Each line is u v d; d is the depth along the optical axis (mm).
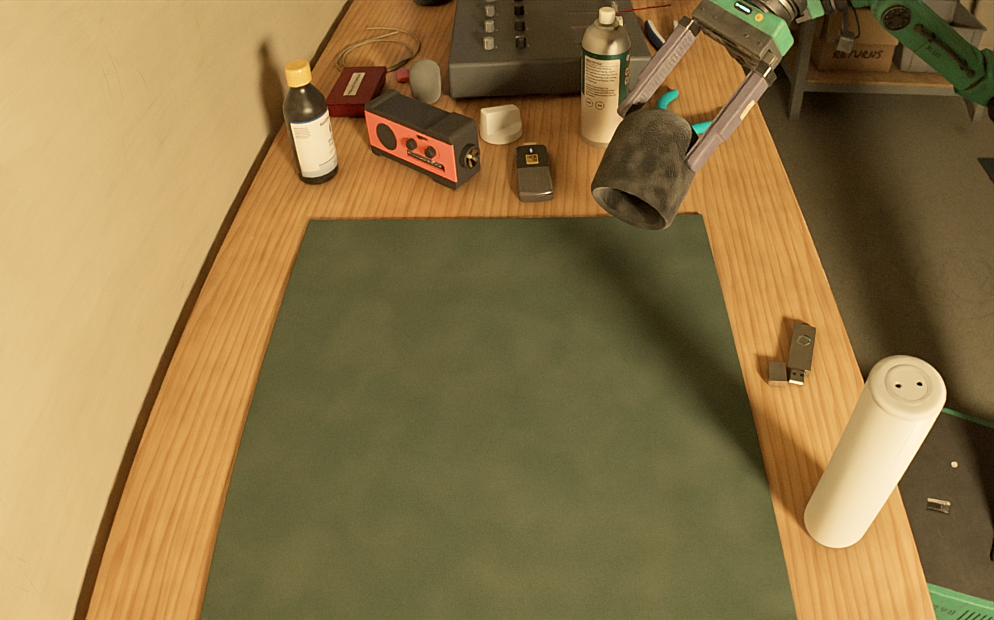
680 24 669
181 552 412
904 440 366
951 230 2068
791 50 2632
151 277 567
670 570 436
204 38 678
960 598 931
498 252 689
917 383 397
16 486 333
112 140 507
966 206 2164
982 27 2448
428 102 904
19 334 368
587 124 829
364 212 735
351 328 602
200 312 607
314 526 446
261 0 829
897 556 438
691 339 607
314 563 422
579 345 600
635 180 608
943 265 1942
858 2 929
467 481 489
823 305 644
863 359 1673
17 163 378
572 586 425
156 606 372
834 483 418
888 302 1828
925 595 409
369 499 469
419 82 885
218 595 388
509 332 609
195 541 422
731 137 864
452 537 451
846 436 403
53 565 350
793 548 450
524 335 606
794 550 449
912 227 2079
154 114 579
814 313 636
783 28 617
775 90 2711
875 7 882
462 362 580
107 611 357
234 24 753
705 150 622
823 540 445
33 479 354
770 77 623
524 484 490
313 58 1043
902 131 2512
